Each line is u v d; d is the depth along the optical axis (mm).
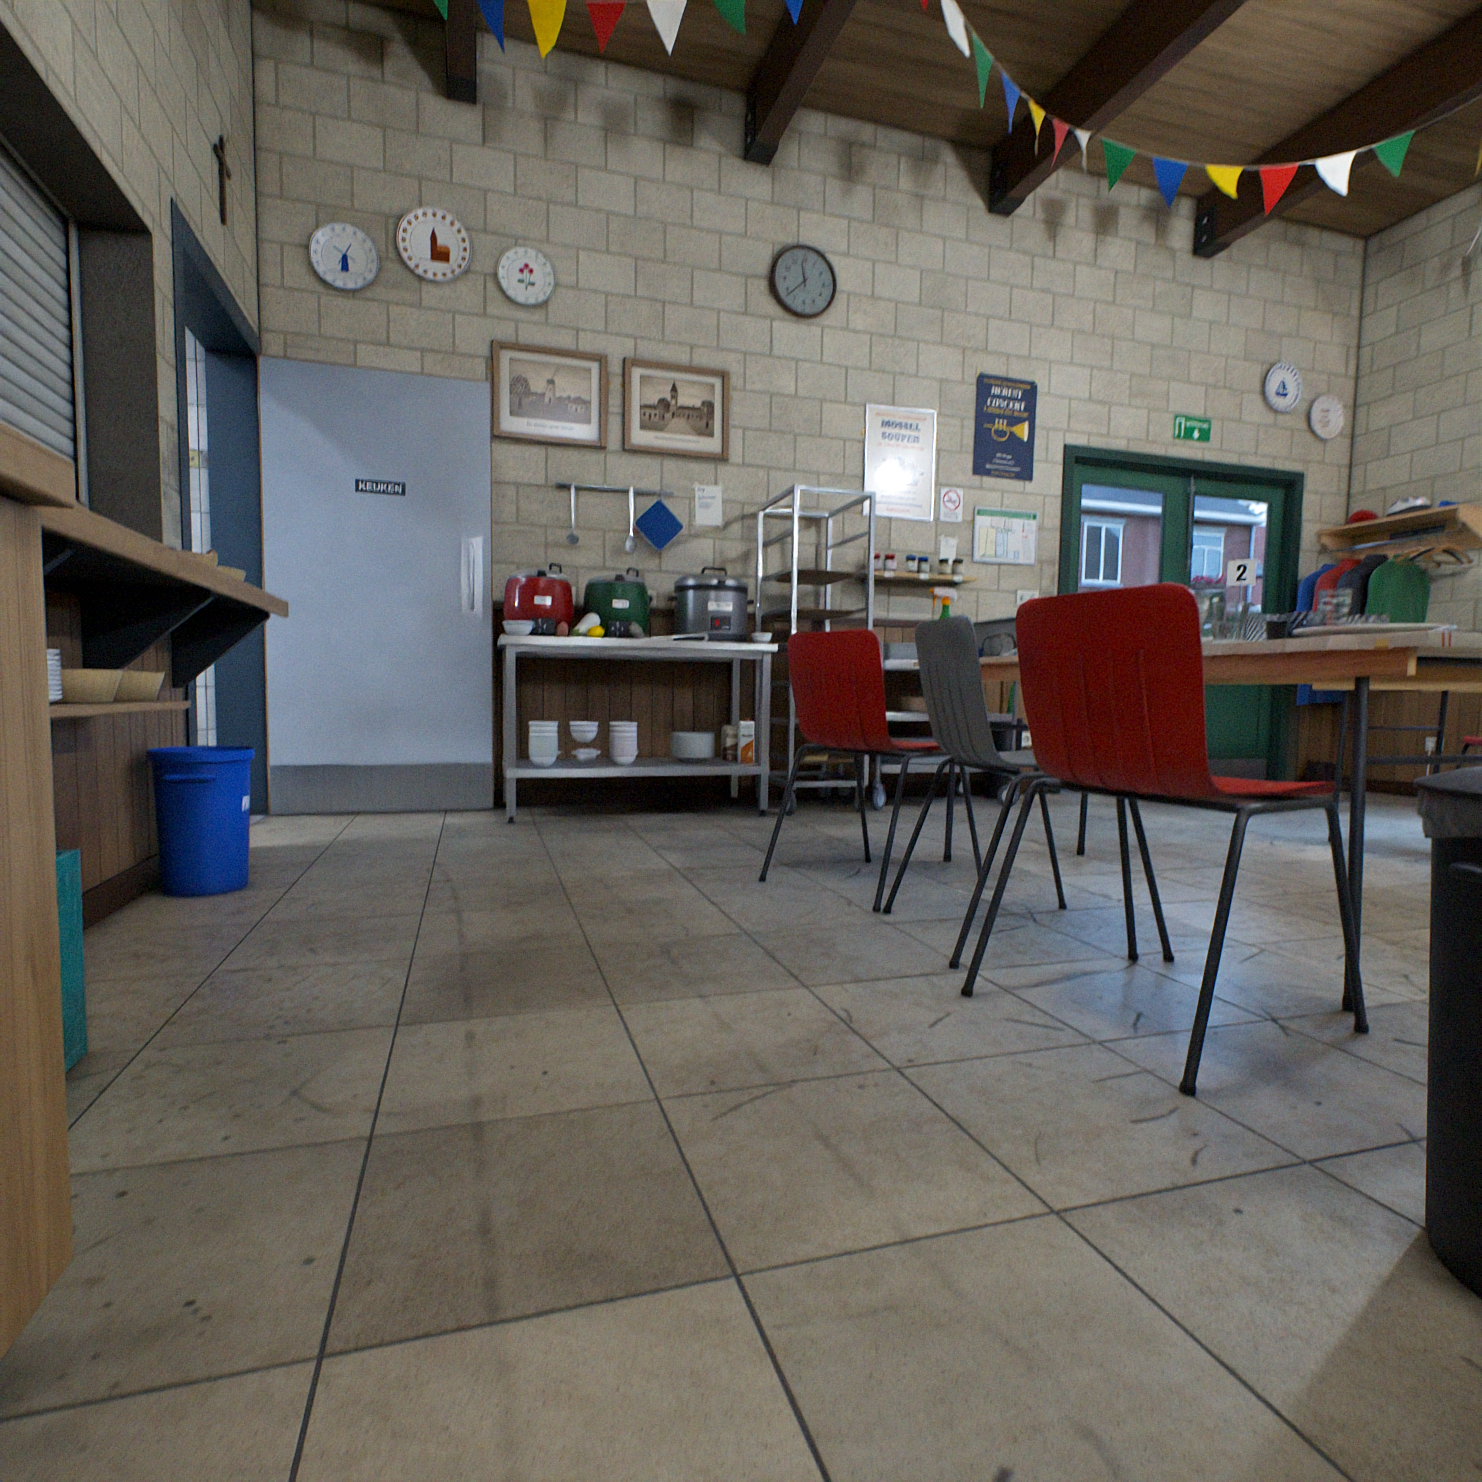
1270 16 3925
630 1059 1411
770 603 4729
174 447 2788
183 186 2892
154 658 2574
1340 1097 1315
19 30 1847
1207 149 4879
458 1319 824
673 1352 788
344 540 3956
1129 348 5297
